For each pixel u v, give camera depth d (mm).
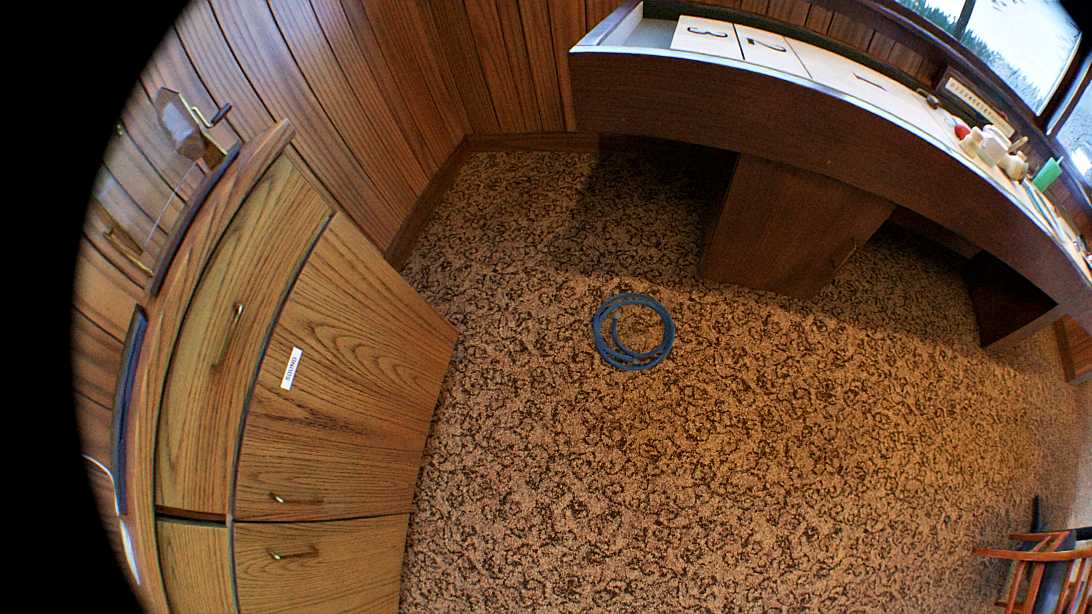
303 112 491
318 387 446
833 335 1061
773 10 630
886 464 875
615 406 979
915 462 866
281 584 267
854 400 968
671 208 1276
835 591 723
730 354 1038
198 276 167
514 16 777
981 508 743
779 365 1022
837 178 540
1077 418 770
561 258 1183
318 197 370
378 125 817
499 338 1065
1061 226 430
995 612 473
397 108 868
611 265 1168
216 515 182
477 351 1048
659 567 797
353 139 734
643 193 1310
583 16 783
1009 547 615
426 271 1179
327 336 461
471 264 1183
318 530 410
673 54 407
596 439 942
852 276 1161
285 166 279
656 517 854
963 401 938
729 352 1041
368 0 446
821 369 1014
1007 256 471
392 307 643
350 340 525
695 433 946
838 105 394
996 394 934
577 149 1406
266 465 309
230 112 246
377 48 623
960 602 582
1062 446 735
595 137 1325
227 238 212
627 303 1096
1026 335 775
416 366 769
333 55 477
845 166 506
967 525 728
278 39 253
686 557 806
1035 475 726
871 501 831
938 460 857
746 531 829
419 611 703
